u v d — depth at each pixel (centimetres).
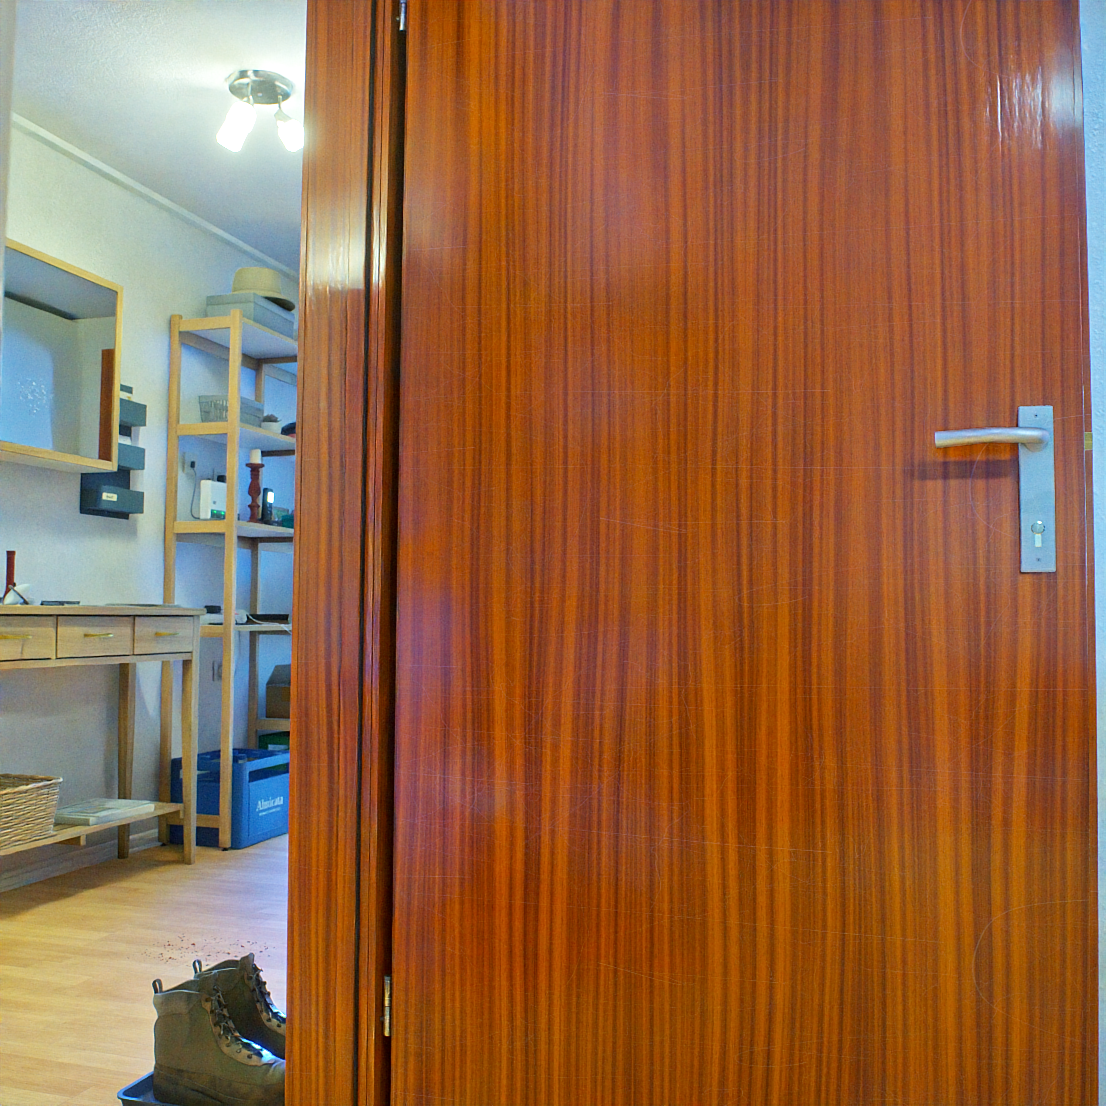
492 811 163.4
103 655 341.5
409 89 172.7
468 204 169.3
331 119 178.0
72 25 293.0
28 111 344.2
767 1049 152.2
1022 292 149.4
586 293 164.1
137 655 357.4
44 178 363.6
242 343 453.3
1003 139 151.0
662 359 160.8
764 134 159.0
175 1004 192.5
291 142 328.0
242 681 473.2
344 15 178.4
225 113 346.2
